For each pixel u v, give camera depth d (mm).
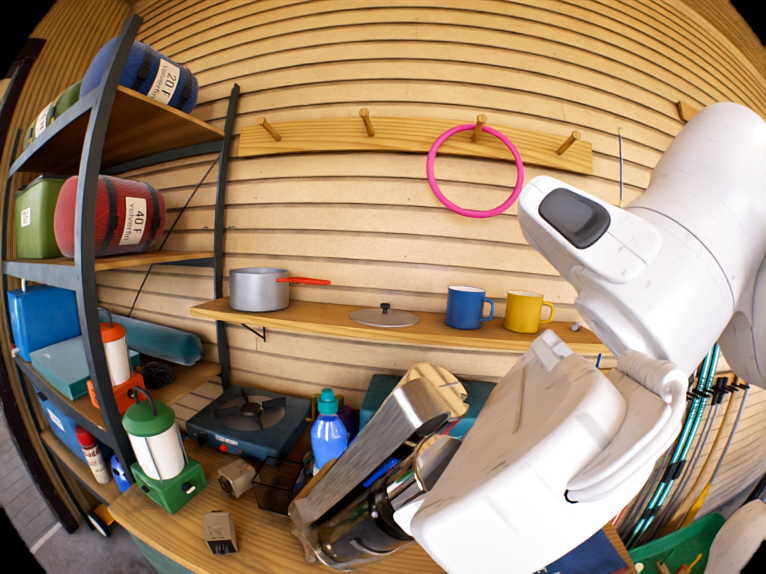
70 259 452
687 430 682
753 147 61
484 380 782
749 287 82
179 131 601
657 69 557
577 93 625
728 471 730
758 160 60
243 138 717
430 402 164
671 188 100
